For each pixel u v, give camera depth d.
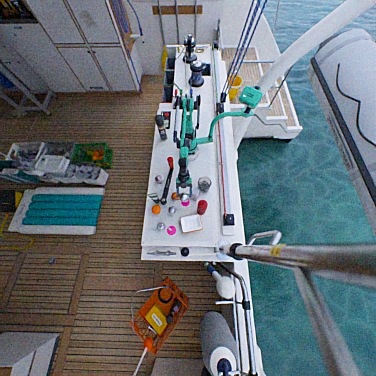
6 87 2.522
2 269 1.618
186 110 0.732
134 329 1.217
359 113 1.004
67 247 1.688
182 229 0.872
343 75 1.122
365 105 0.986
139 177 1.989
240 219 1.157
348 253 0.167
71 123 2.348
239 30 2.814
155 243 0.893
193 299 1.492
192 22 2.094
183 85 1.451
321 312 0.166
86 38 1.847
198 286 1.531
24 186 1.969
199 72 1.347
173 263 1.612
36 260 1.645
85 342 1.386
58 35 1.825
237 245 0.620
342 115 1.095
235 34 2.870
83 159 2.067
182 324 1.422
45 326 1.434
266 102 2.442
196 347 1.361
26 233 1.692
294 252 0.253
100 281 1.562
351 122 1.037
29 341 1.286
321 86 1.266
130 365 1.324
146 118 2.360
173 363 1.274
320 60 1.291
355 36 1.154
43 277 1.584
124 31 1.876
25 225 1.707
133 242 1.695
